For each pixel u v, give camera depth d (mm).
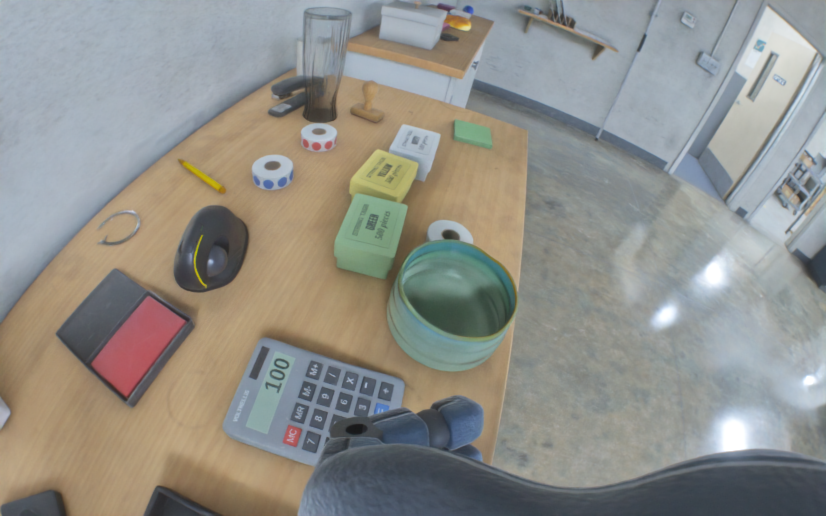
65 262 343
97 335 298
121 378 270
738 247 2479
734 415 1332
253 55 639
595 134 3082
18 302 290
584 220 2098
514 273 467
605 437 1207
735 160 2893
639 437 1218
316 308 381
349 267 417
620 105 2792
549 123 3008
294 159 543
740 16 1719
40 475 194
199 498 237
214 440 273
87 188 381
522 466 1104
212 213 332
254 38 613
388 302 368
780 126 2193
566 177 2401
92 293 322
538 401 1276
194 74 506
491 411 339
